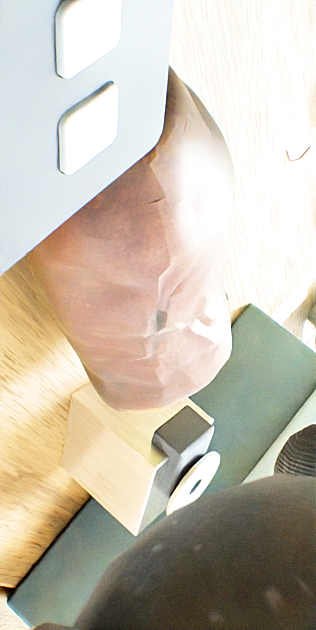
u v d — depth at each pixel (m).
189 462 0.347
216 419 0.445
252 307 0.461
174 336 0.252
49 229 0.146
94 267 0.210
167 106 0.191
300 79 0.344
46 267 0.218
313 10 0.316
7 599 0.430
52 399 0.336
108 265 0.208
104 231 0.200
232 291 0.431
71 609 0.424
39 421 0.338
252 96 0.318
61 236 0.204
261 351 0.453
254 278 0.447
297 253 0.481
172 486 0.349
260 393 0.446
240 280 0.431
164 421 0.352
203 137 0.200
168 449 0.337
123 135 0.150
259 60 0.305
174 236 0.203
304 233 0.470
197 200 0.204
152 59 0.144
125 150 0.154
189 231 0.206
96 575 0.427
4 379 0.295
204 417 0.359
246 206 0.379
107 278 0.214
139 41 0.138
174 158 0.193
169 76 0.196
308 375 0.446
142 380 0.279
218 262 0.243
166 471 0.346
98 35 0.125
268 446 0.438
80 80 0.129
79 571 0.429
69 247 0.205
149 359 0.262
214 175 0.207
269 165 0.372
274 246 0.442
